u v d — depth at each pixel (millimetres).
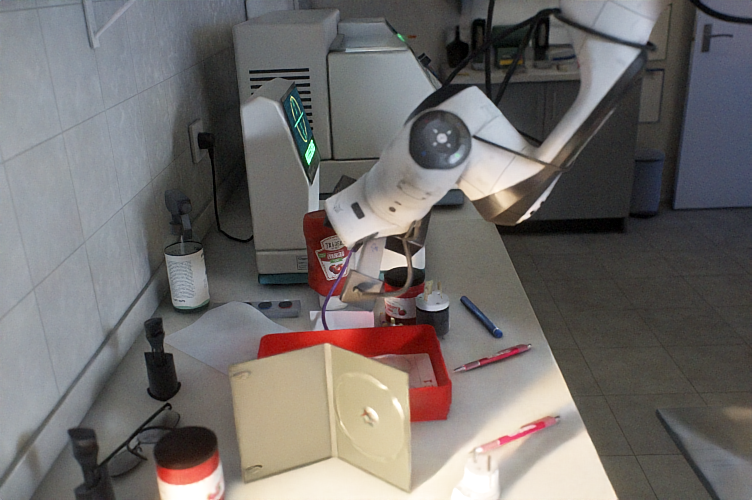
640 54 726
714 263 3522
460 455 817
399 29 4075
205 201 1589
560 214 3901
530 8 4024
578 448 821
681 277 3383
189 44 1498
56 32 891
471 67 3855
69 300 903
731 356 2699
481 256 1374
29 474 776
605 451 2206
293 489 774
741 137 4117
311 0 4023
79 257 936
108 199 1039
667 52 4104
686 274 3413
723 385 2519
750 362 2654
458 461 807
